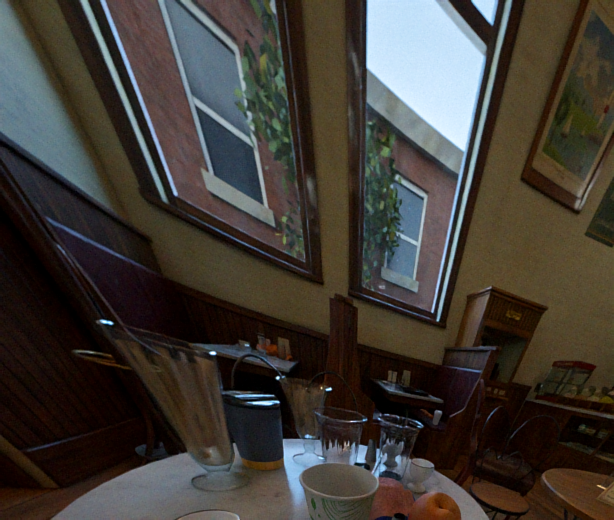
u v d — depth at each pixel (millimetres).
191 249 2040
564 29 2041
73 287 1102
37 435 1218
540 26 2002
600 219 2640
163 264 2056
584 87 2169
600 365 3662
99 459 1437
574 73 2121
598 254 2808
